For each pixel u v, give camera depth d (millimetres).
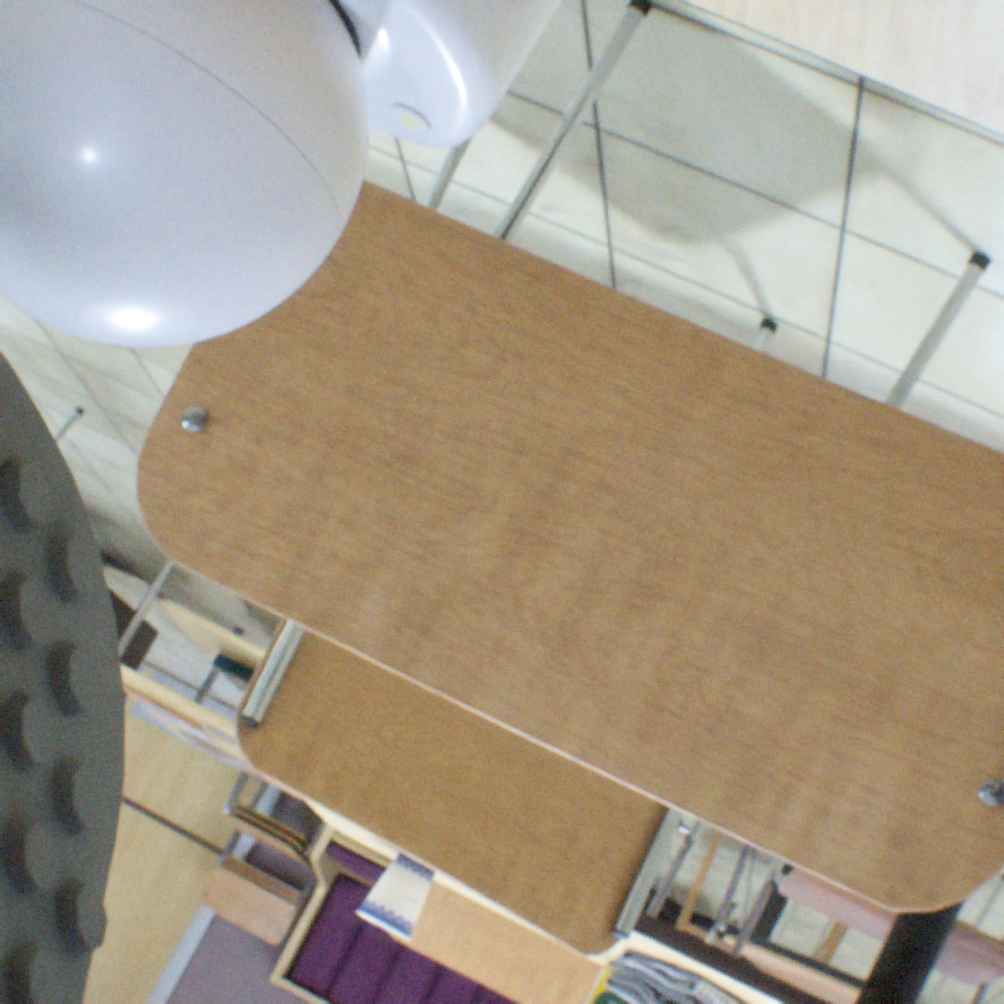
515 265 931
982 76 418
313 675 1784
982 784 828
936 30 411
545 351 922
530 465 912
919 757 843
